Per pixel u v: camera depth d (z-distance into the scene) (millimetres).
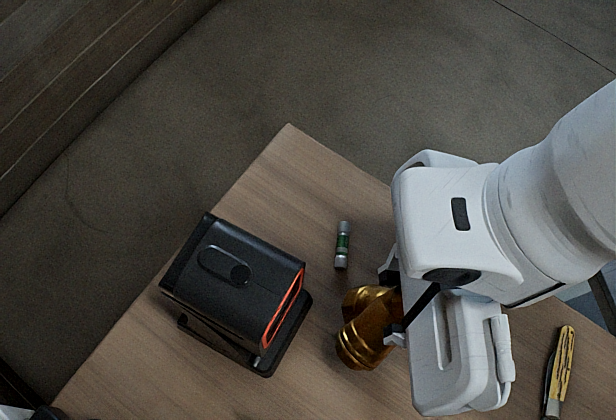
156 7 1612
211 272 425
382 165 1643
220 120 1690
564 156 256
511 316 568
